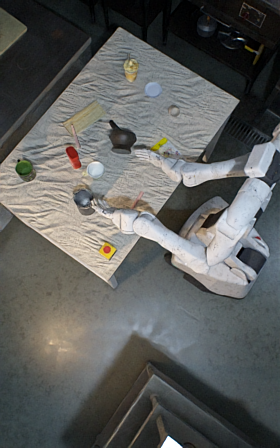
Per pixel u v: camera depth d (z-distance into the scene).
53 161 2.030
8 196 1.983
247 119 2.997
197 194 2.849
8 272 2.702
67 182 2.003
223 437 1.682
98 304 2.656
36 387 2.527
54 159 2.033
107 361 2.569
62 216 1.960
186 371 2.558
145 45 2.202
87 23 3.191
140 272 2.710
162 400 1.715
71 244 1.927
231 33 2.887
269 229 2.791
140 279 2.699
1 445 2.445
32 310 2.643
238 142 2.951
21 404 2.502
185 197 2.843
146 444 1.346
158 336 2.609
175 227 2.789
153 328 2.621
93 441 2.454
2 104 1.996
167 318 2.638
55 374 2.547
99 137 2.065
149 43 3.151
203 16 2.828
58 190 1.993
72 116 2.082
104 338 2.603
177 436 1.353
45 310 2.643
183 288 2.686
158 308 2.653
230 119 3.054
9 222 2.787
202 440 1.351
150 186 2.002
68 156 1.868
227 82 3.072
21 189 1.992
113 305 2.655
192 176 1.741
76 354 2.577
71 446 2.447
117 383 2.537
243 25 2.445
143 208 1.974
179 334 2.614
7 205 1.971
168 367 2.563
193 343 2.601
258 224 2.799
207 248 1.485
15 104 1.997
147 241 2.763
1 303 2.652
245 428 2.480
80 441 2.454
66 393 2.520
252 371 2.562
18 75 2.037
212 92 2.135
